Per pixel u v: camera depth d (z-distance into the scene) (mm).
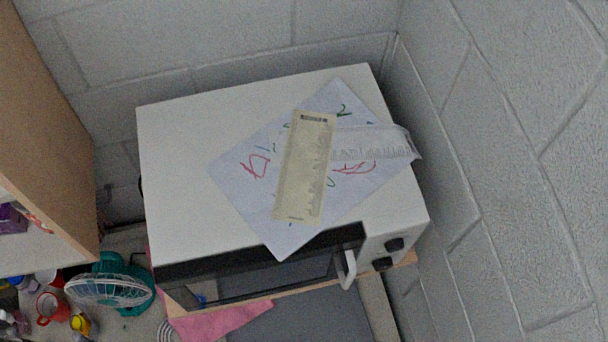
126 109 910
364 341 1274
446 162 816
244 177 771
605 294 432
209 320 1267
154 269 698
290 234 728
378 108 840
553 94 480
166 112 829
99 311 1293
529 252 596
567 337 517
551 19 447
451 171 803
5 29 560
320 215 743
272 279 899
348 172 779
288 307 1317
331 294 1336
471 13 613
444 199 857
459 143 751
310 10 801
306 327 1291
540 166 543
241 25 793
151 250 711
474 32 620
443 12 694
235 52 850
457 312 887
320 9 804
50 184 674
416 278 1110
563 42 438
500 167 636
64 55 730
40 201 621
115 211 1288
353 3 809
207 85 914
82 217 795
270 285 893
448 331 952
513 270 647
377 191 765
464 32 649
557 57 456
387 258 874
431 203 924
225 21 774
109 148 1012
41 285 1318
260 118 826
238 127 816
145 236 1401
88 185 870
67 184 752
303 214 743
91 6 663
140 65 812
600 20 367
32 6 614
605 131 403
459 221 809
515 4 505
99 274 1106
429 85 815
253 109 834
